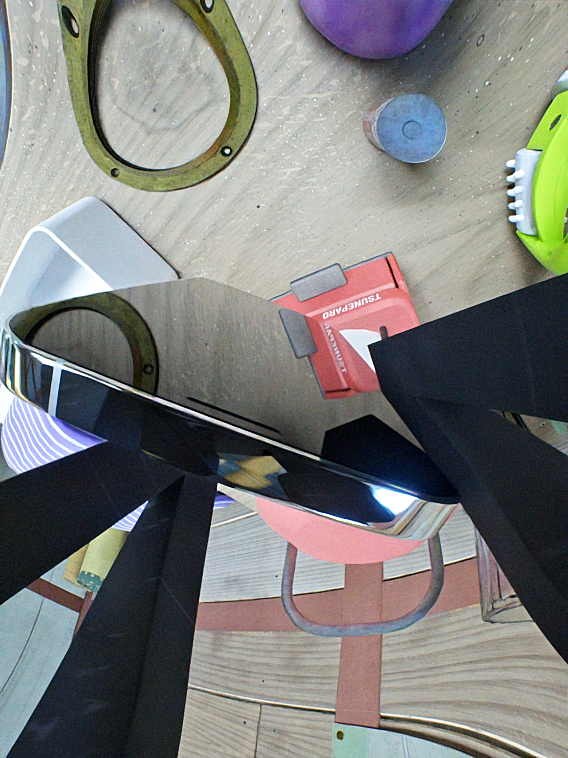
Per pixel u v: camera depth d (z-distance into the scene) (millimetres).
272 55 148
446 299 249
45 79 165
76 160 199
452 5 131
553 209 148
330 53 144
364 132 174
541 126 142
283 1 134
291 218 225
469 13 132
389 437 54
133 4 142
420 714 272
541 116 150
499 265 219
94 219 208
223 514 770
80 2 143
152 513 53
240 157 197
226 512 767
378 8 112
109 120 178
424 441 53
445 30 135
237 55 147
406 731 270
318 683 372
